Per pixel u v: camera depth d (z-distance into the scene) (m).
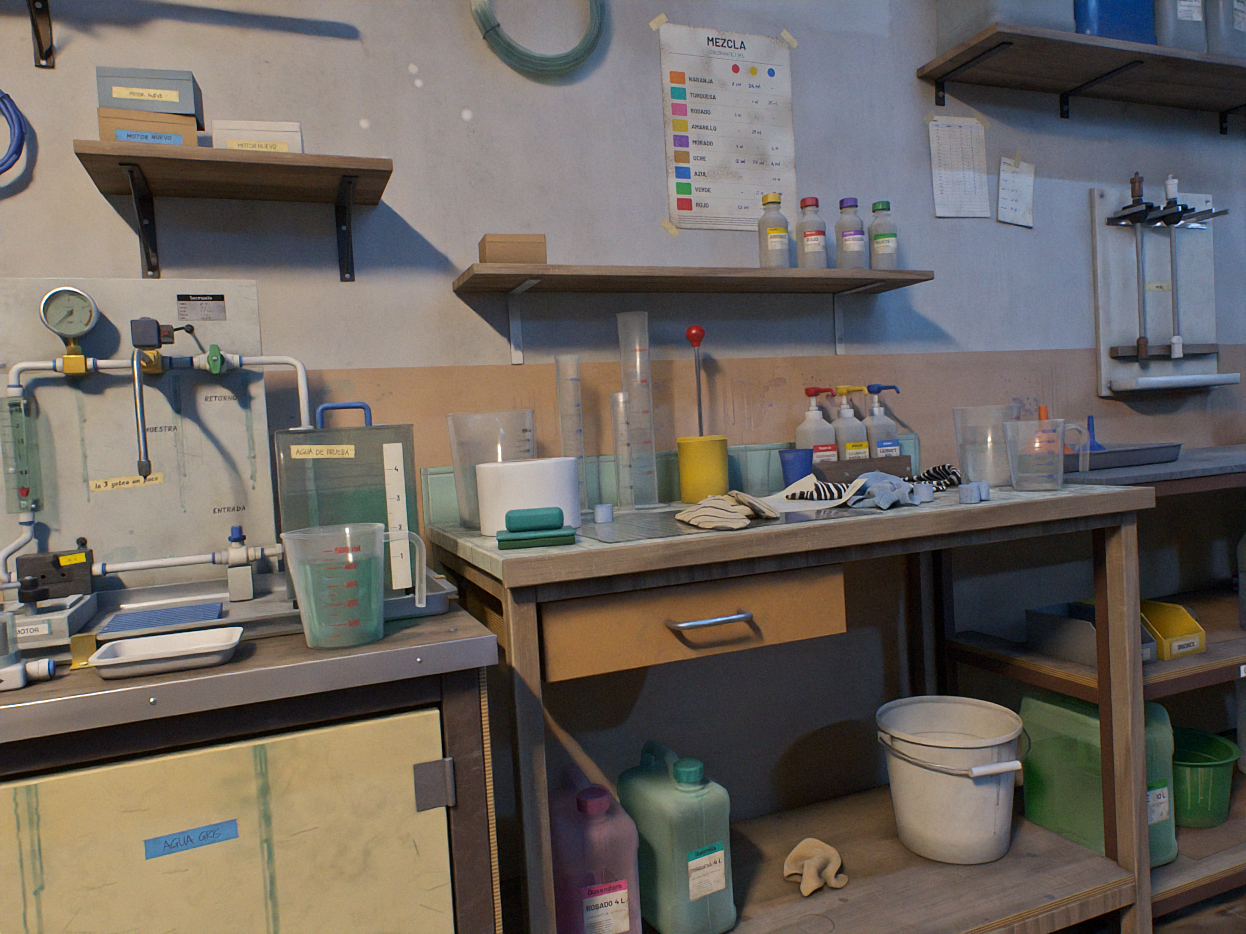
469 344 1.590
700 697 1.776
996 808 1.528
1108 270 2.165
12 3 1.324
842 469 1.776
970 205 2.014
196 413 1.244
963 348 2.018
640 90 1.708
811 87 1.854
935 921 1.372
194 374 1.243
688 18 1.744
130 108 1.256
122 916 0.818
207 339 1.248
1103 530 1.561
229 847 0.852
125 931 0.819
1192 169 2.294
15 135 1.294
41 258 1.342
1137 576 1.468
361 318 1.519
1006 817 1.549
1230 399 2.363
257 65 1.451
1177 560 2.295
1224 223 2.343
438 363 1.569
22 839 0.788
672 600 1.170
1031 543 2.104
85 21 1.359
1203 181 2.310
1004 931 1.371
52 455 1.180
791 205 1.838
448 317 1.575
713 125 1.766
